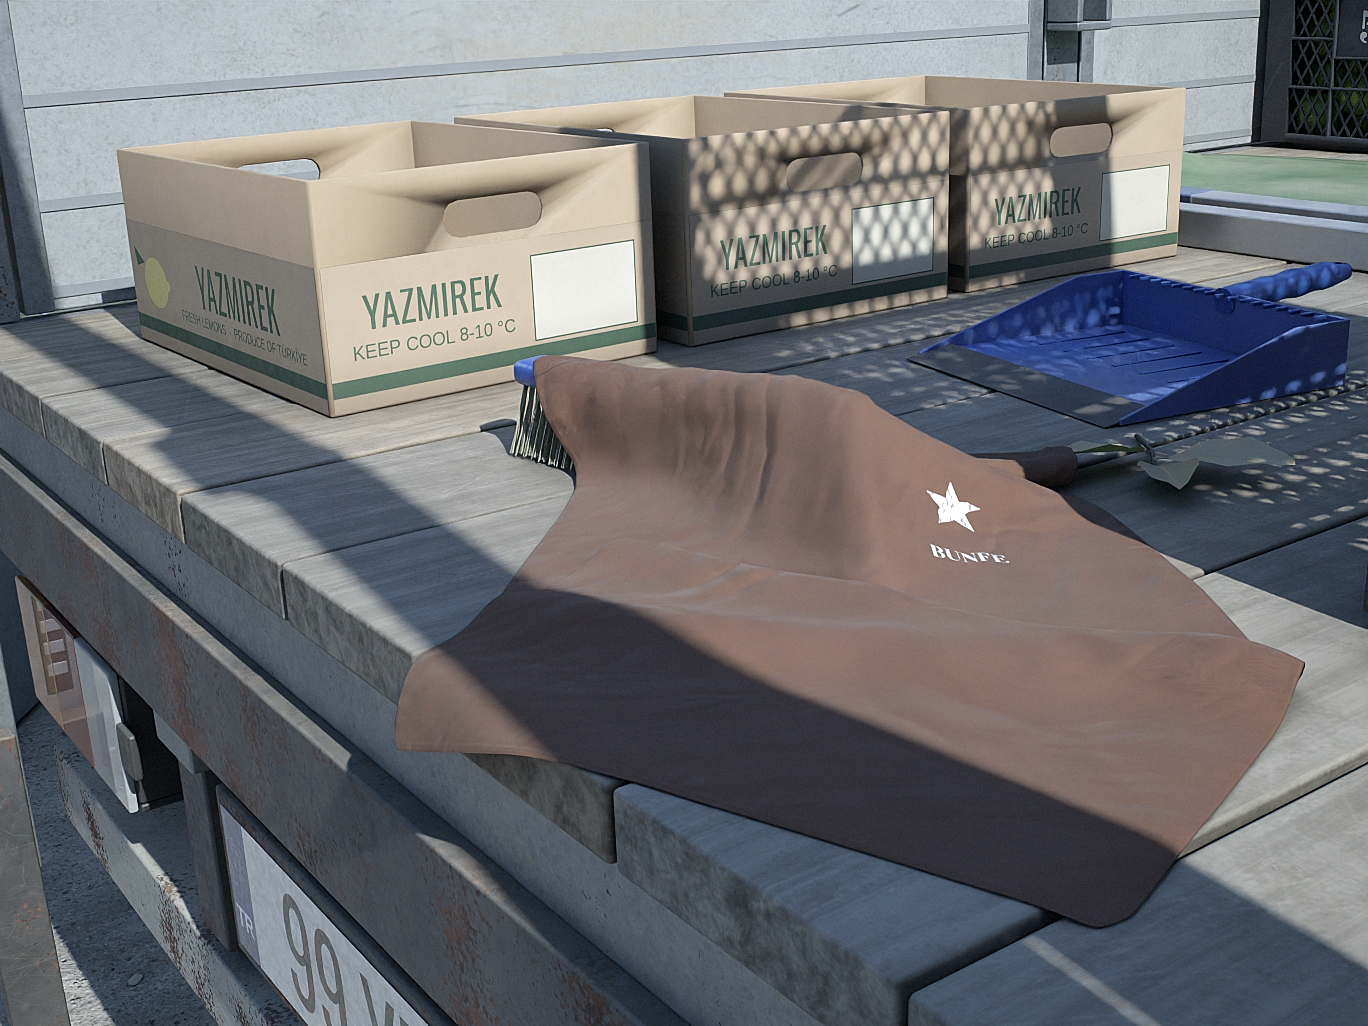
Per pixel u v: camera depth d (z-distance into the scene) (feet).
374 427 3.762
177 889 4.479
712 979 2.029
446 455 3.532
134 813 4.904
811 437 2.871
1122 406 3.617
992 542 2.819
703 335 4.441
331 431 3.743
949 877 1.813
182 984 6.753
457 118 5.239
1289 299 4.776
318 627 2.812
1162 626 2.456
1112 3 7.750
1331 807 1.944
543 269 4.106
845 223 4.636
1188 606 2.527
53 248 5.222
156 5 5.222
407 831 2.653
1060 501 2.971
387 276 3.847
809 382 2.940
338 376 3.831
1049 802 1.957
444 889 2.574
